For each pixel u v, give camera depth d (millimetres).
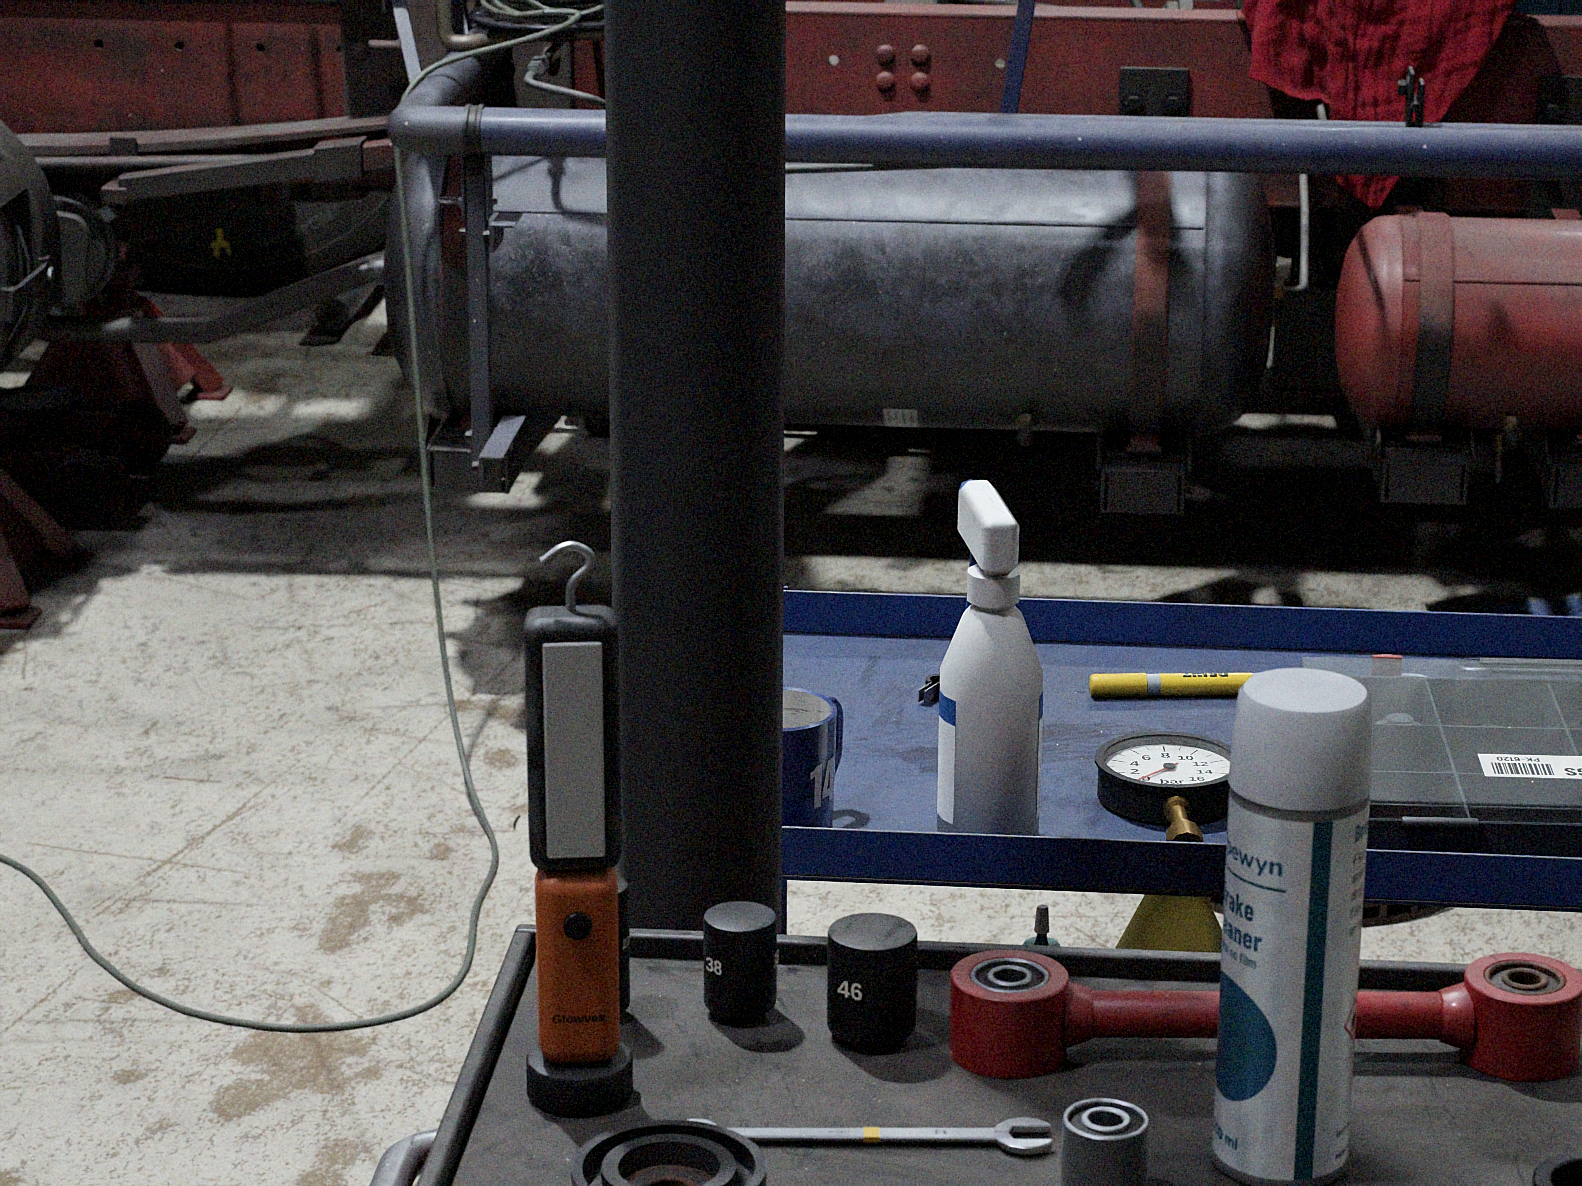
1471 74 4950
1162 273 4632
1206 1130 1728
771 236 1960
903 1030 1802
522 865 4476
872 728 2629
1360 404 4705
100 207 5209
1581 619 2760
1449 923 4323
